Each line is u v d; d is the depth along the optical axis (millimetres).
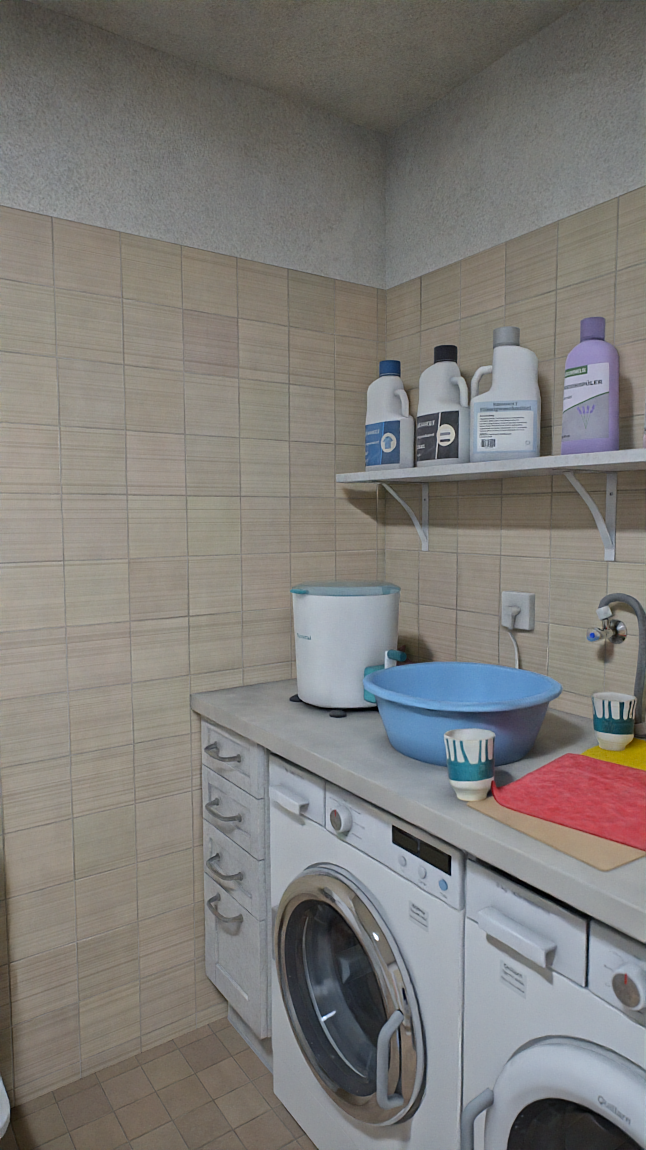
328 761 1348
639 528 1504
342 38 1670
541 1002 1025
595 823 1053
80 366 1653
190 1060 1823
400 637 2149
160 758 1827
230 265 1844
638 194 1469
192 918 1907
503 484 1797
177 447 1797
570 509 1640
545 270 1663
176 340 1777
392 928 1310
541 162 1662
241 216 1857
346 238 2041
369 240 2086
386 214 2112
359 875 1371
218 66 1773
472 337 1856
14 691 1620
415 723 1303
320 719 1618
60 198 1609
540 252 1672
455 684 1578
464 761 1132
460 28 1637
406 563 2110
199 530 1845
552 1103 983
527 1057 1007
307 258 1974
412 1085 1229
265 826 1653
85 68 1620
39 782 1664
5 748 1617
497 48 1708
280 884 1620
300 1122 1603
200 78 1771
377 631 1648
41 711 1656
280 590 1991
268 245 1905
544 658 1720
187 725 1862
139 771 1798
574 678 1654
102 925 1771
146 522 1765
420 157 1984
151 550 1777
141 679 1785
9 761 1624
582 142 1573
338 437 2066
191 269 1787
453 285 1902
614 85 1505
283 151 1912
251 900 1685
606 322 1543
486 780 1136
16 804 1638
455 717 1258
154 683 1804
